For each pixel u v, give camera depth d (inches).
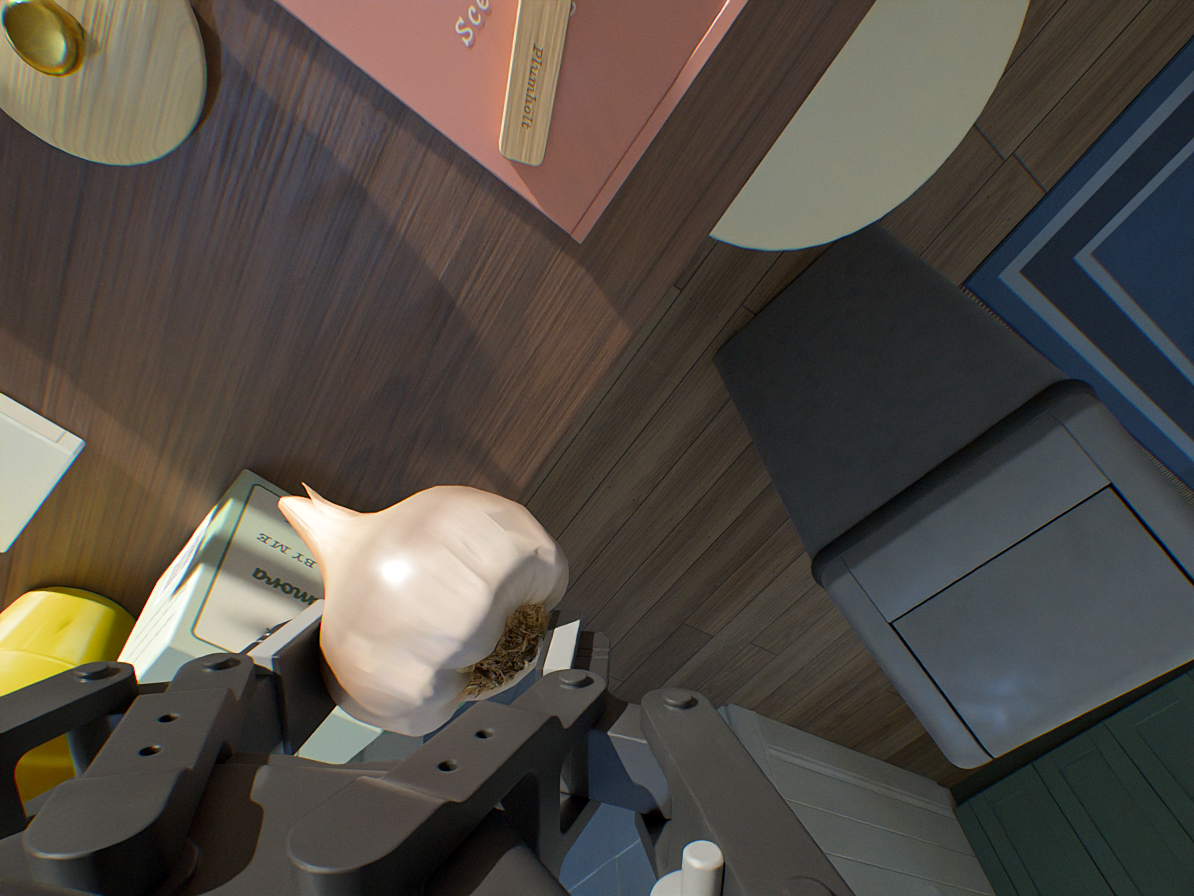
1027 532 30.16
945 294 37.63
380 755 50.43
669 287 12.98
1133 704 86.56
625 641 73.45
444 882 3.07
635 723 4.83
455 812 3.17
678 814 3.94
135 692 4.83
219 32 9.76
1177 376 58.80
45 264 11.45
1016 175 46.42
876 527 33.45
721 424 56.85
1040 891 87.97
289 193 11.18
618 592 68.44
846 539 34.27
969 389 33.48
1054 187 47.14
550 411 14.39
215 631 11.67
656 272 12.73
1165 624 28.40
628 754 4.68
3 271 11.45
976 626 31.46
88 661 14.68
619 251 12.40
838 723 88.96
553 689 4.83
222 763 4.21
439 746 3.69
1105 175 47.00
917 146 21.77
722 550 66.30
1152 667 28.85
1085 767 88.74
